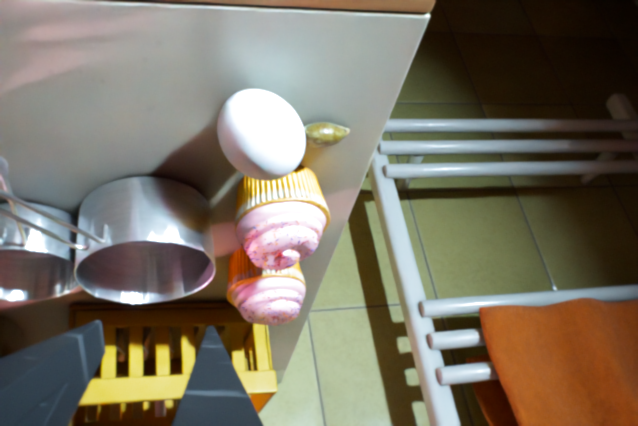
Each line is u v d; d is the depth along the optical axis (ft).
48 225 1.212
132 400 1.551
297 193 1.200
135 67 0.975
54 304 1.630
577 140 3.213
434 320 2.882
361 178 1.347
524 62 4.077
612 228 3.400
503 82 3.925
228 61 0.995
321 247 1.593
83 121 1.060
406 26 0.991
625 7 4.670
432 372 2.389
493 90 3.865
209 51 0.971
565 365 2.438
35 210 0.994
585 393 2.370
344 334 2.758
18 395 0.418
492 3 4.386
